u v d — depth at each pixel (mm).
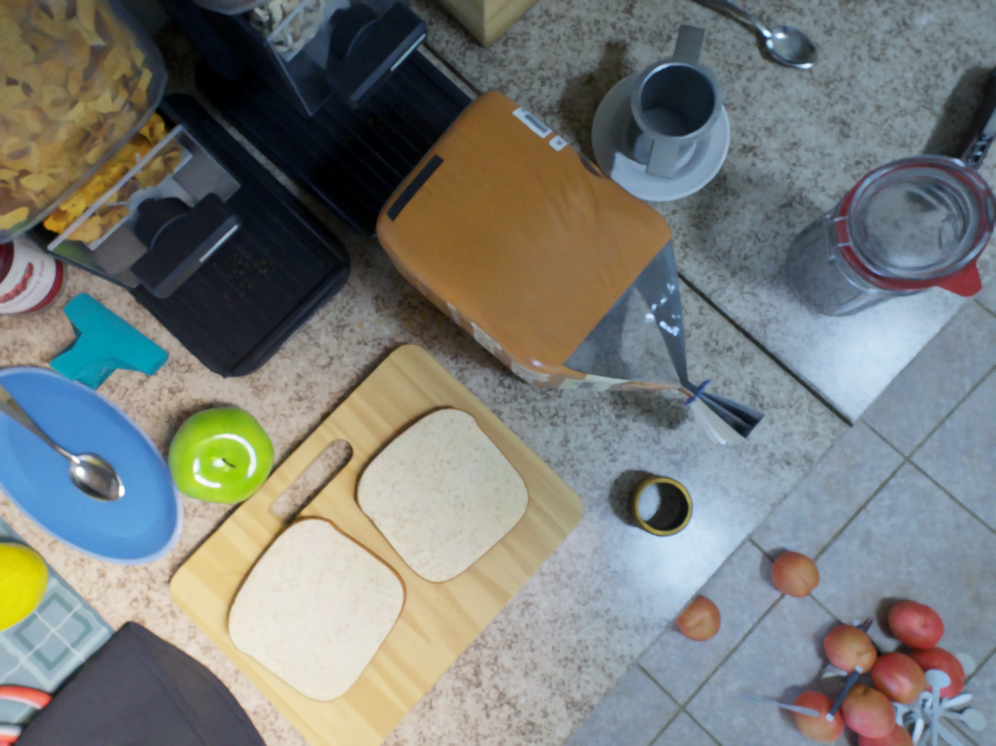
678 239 602
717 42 619
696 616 1383
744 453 582
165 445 592
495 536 551
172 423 594
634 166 602
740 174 607
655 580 573
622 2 625
